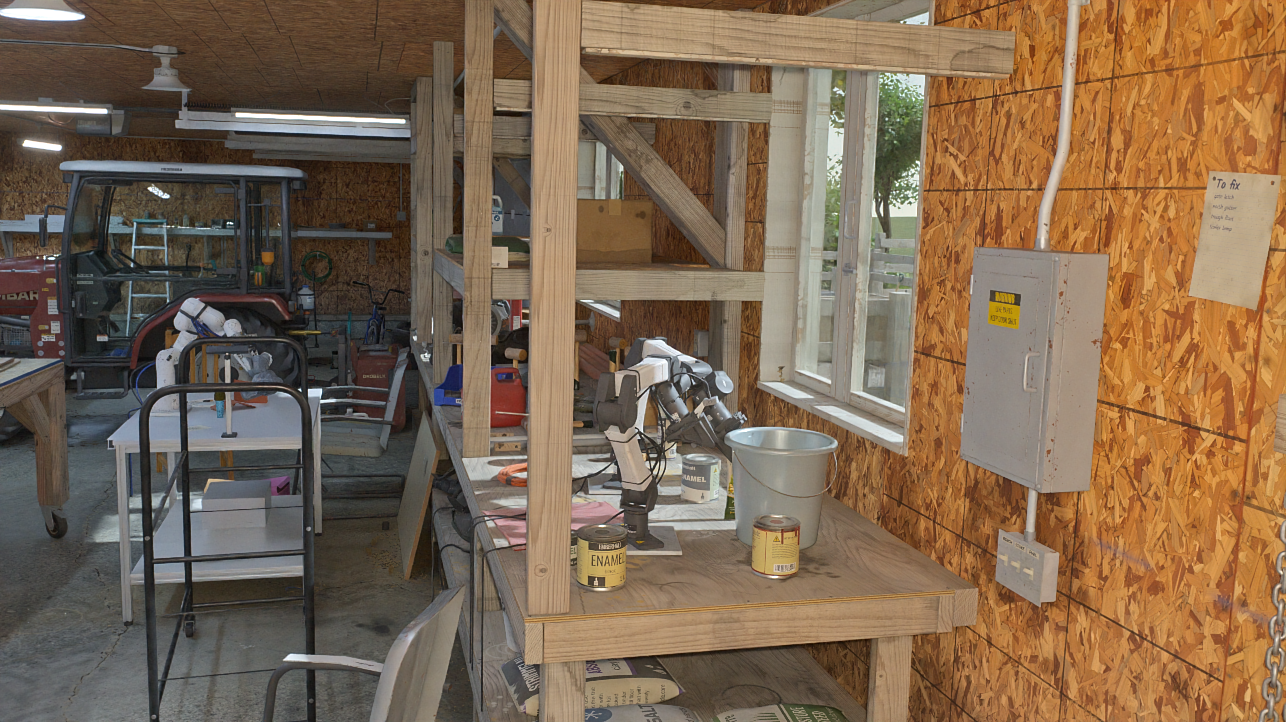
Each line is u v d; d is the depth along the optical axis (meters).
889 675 2.562
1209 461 1.829
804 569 2.604
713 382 2.920
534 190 2.146
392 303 14.827
